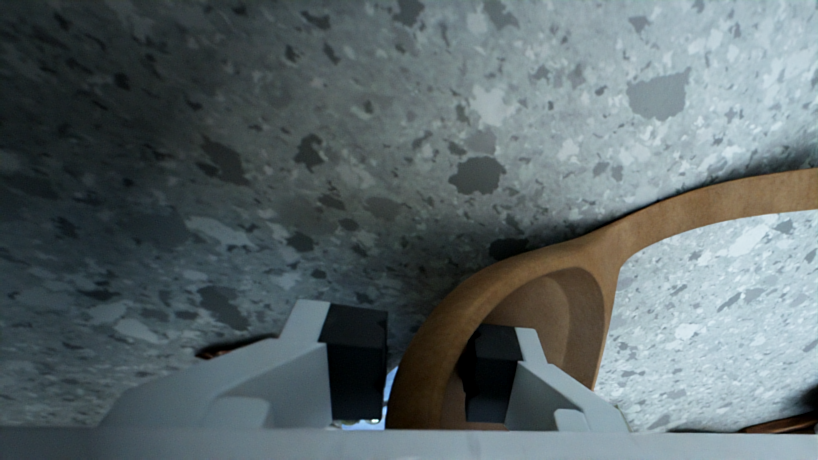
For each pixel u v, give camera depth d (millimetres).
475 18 79
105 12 65
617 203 125
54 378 115
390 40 78
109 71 70
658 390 243
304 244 106
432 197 106
